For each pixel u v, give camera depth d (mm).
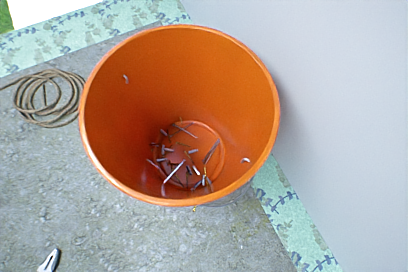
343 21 230
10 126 555
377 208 297
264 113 303
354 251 390
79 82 588
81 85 585
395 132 229
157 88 415
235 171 332
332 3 232
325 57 270
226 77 371
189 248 471
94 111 291
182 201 236
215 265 462
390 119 228
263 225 487
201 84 423
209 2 504
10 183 511
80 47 635
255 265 462
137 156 419
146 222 487
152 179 412
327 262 466
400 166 240
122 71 328
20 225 482
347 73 251
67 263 460
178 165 522
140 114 426
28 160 528
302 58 307
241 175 255
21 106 573
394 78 207
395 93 212
